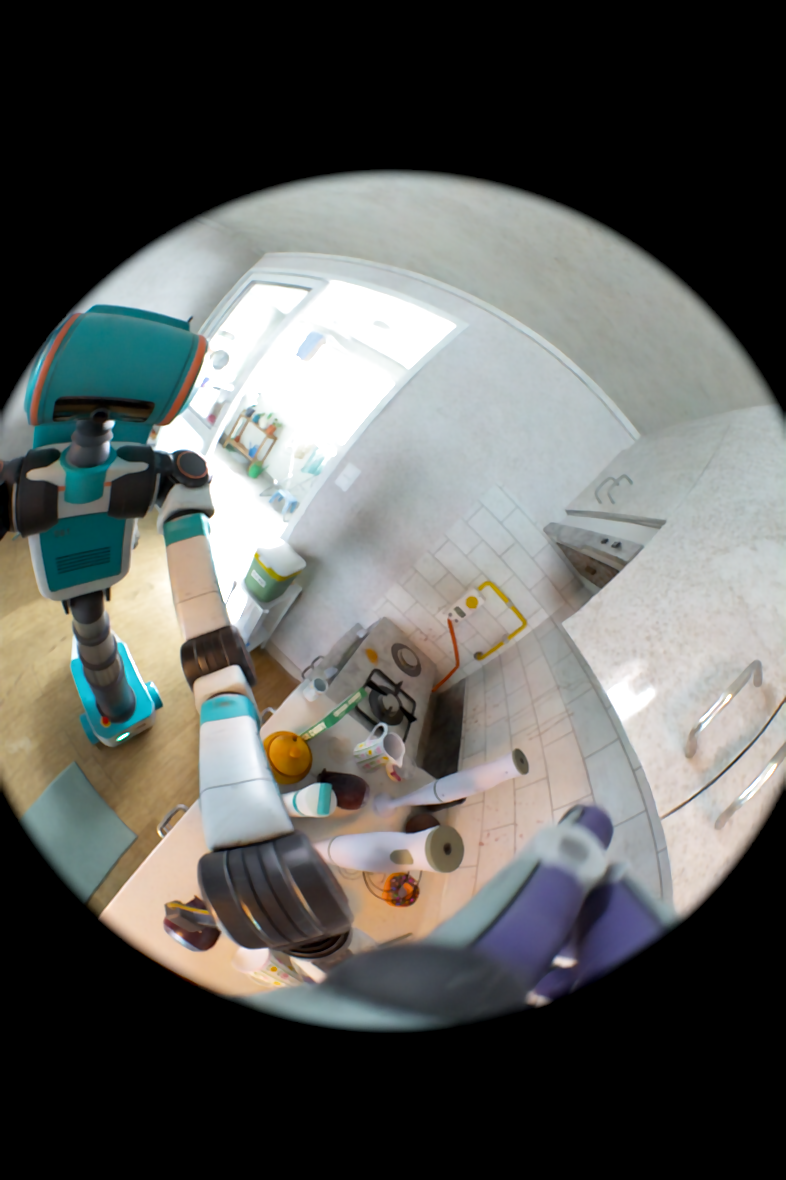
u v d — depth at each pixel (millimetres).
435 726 1090
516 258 226
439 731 1031
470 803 583
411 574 1137
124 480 211
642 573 301
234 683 252
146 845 379
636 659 227
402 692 927
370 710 772
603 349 399
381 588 1211
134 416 141
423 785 639
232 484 2536
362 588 1239
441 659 1247
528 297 401
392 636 1152
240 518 2266
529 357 659
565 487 834
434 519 1036
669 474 332
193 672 262
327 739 567
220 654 286
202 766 138
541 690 742
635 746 156
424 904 331
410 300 648
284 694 1461
